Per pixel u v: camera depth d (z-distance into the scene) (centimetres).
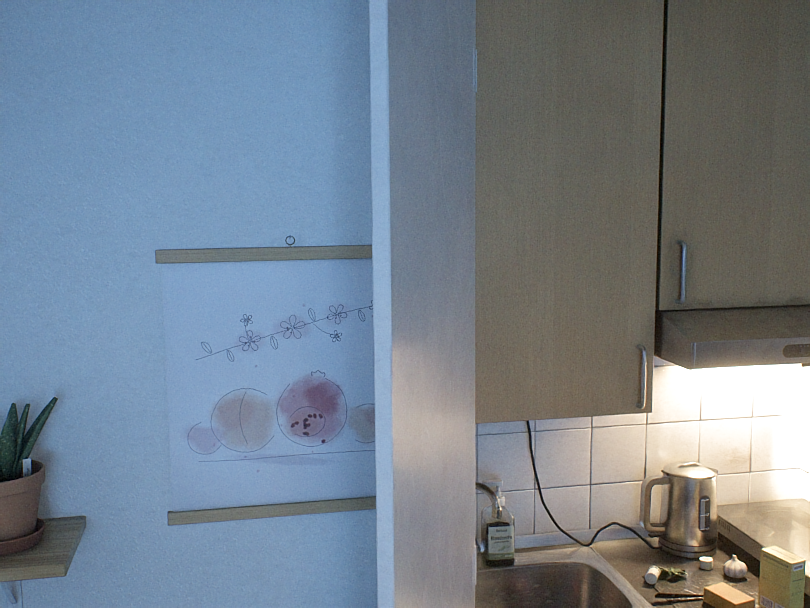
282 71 147.4
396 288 107.2
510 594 220.7
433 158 124.0
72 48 140.7
